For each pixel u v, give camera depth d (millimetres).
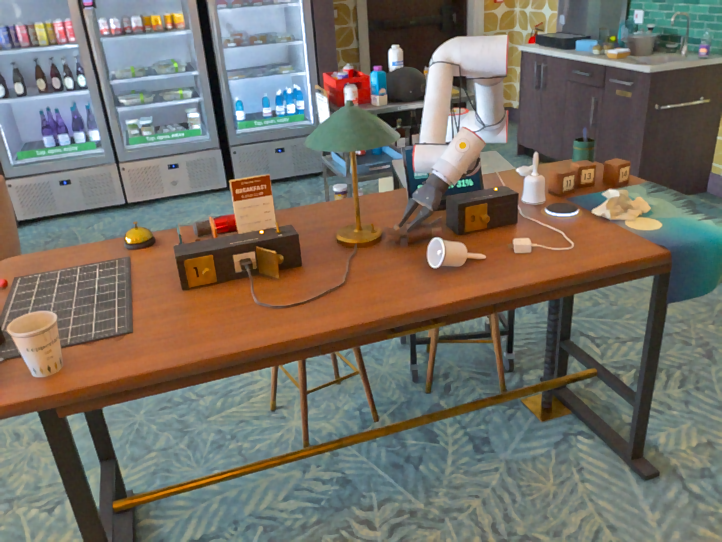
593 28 4801
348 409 2570
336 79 3343
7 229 3256
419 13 6354
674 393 2527
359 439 2038
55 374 1291
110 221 4749
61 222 4799
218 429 2510
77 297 1592
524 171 2209
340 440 2027
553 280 1528
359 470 2258
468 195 1815
